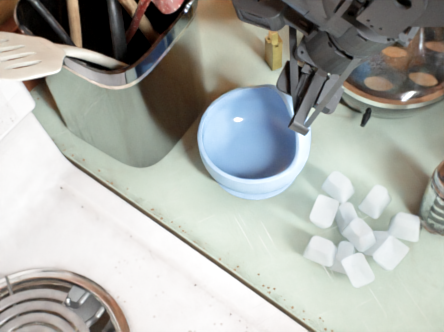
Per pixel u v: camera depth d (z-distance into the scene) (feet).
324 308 2.507
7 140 2.553
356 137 2.807
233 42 3.047
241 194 2.715
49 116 2.926
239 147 2.769
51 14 2.570
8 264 2.620
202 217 2.687
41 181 2.719
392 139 2.794
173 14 2.674
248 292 2.502
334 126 2.834
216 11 3.126
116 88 2.326
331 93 2.165
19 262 2.621
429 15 1.765
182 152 2.818
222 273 2.538
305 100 2.250
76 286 2.565
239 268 2.588
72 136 2.878
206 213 2.693
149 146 2.669
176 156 2.811
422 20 1.788
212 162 2.580
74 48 2.263
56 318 2.470
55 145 2.724
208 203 2.711
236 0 2.154
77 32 2.663
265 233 2.644
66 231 2.666
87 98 2.475
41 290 2.518
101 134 2.675
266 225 2.658
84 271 2.591
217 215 2.687
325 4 1.910
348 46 2.021
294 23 2.165
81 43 2.708
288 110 2.561
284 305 2.519
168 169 2.787
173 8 2.004
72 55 2.245
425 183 2.702
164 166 2.794
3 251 2.641
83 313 2.733
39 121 2.918
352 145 2.792
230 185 2.586
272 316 2.460
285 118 2.768
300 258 2.593
